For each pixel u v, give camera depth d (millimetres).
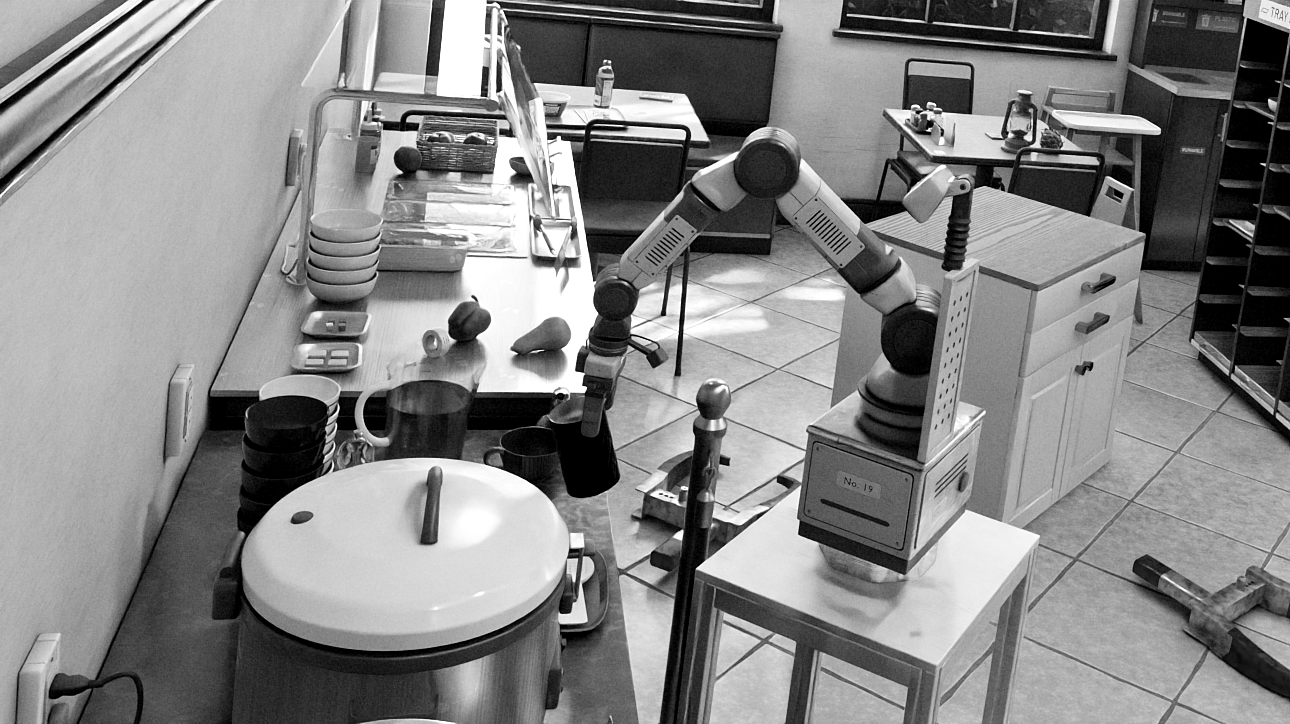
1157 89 6728
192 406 2336
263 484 1995
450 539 1705
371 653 1585
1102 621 3718
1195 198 6705
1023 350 3946
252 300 2878
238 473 2337
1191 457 4789
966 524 2462
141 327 1883
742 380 4879
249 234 2793
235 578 1662
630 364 4877
